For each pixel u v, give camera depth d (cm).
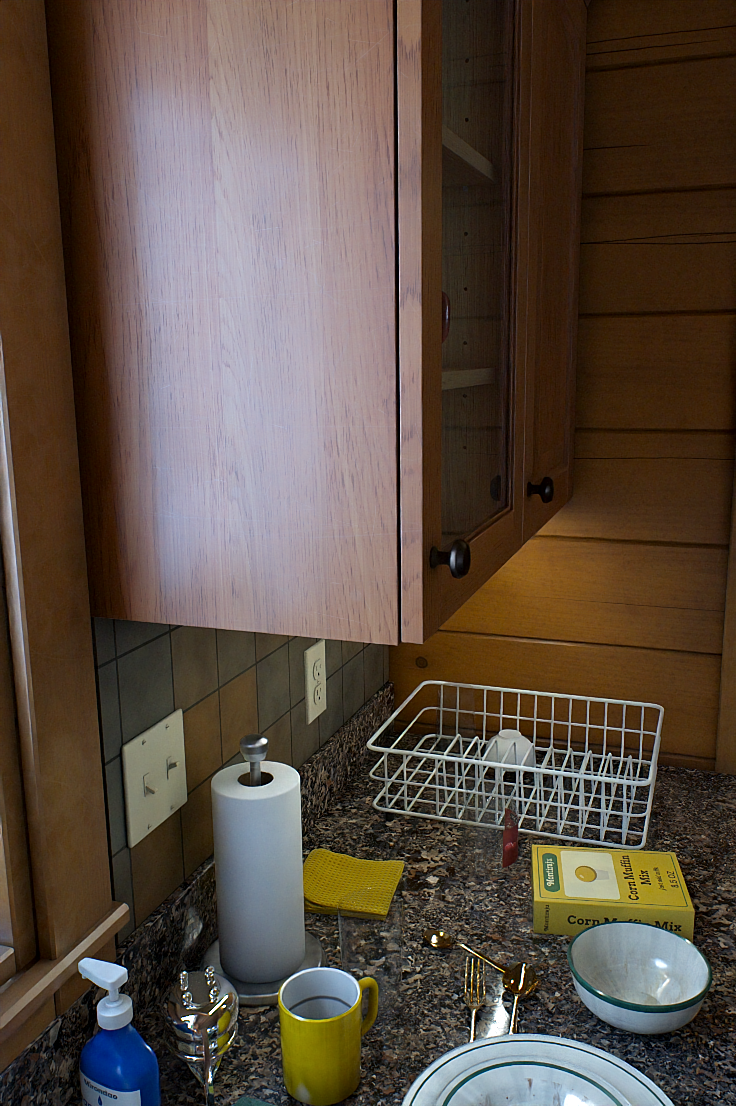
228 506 85.5
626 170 150.6
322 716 150.5
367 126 74.7
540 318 125.8
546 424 134.4
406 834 143.4
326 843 141.0
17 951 87.1
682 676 163.1
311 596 84.4
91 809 92.8
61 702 87.5
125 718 99.1
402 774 163.8
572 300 150.3
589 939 108.4
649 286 152.9
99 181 83.6
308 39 74.9
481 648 174.6
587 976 106.6
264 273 80.0
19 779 85.8
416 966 112.4
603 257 154.4
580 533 164.3
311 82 75.5
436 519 83.5
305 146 76.7
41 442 82.9
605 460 160.5
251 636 125.4
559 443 146.3
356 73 74.2
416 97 73.1
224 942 108.7
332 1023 89.6
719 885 128.5
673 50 145.2
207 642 114.5
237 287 81.1
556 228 133.0
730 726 160.5
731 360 150.9
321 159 76.4
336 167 76.1
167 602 89.7
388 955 114.6
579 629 167.7
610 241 153.6
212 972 97.9
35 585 83.2
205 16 77.4
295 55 75.5
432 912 123.3
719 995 106.6
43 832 86.3
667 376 154.6
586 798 154.1
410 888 128.9
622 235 152.8
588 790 156.9
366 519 81.2
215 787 106.1
